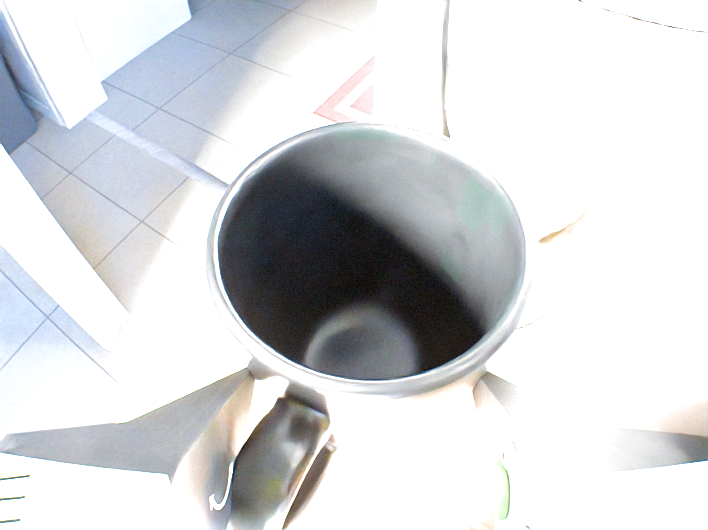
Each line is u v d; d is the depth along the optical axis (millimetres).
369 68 1503
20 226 684
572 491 65
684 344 84
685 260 82
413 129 140
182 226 1185
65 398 951
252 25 1664
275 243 162
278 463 106
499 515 97
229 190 128
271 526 103
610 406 120
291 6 1732
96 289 917
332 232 178
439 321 191
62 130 1393
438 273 180
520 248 119
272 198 146
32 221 708
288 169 143
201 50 1587
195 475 82
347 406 106
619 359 113
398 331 209
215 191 1243
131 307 1067
